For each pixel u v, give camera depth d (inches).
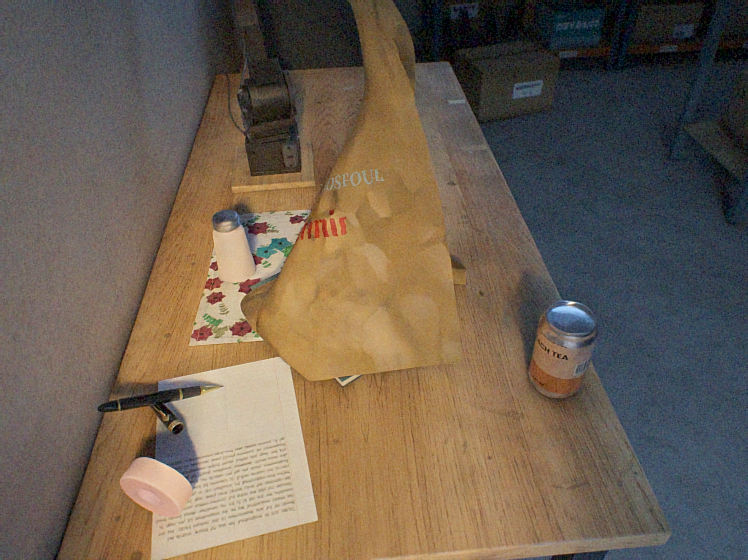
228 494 24.71
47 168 24.75
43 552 22.30
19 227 22.31
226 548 22.99
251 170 43.32
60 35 26.83
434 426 27.04
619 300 75.89
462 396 28.30
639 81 128.79
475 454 25.87
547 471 25.14
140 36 37.92
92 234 28.63
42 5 25.36
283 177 43.36
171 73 44.42
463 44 131.18
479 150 46.75
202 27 56.13
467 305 33.14
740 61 135.82
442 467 25.43
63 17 27.26
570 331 25.33
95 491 25.01
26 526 21.33
